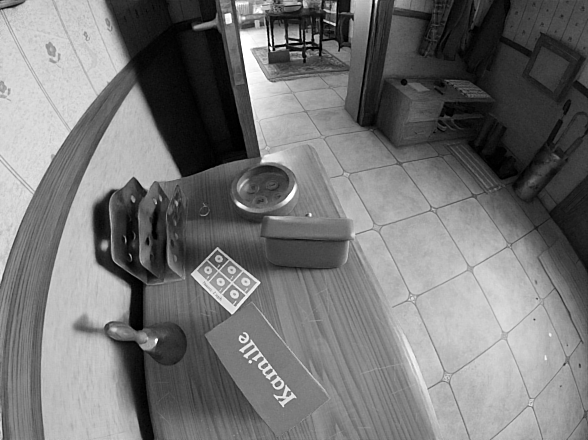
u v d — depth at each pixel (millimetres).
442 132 1753
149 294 315
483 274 1104
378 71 1469
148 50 546
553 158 1041
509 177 1557
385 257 1205
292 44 3019
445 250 1208
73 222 232
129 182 320
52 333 149
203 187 437
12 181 133
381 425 212
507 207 1372
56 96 199
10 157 129
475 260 1158
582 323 798
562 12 601
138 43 489
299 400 182
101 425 152
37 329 127
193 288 323
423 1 1043
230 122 1516
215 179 448
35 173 169
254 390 187
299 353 272
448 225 1303
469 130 1805
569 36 656
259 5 4338
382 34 1225
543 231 1235
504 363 807
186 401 231
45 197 177
